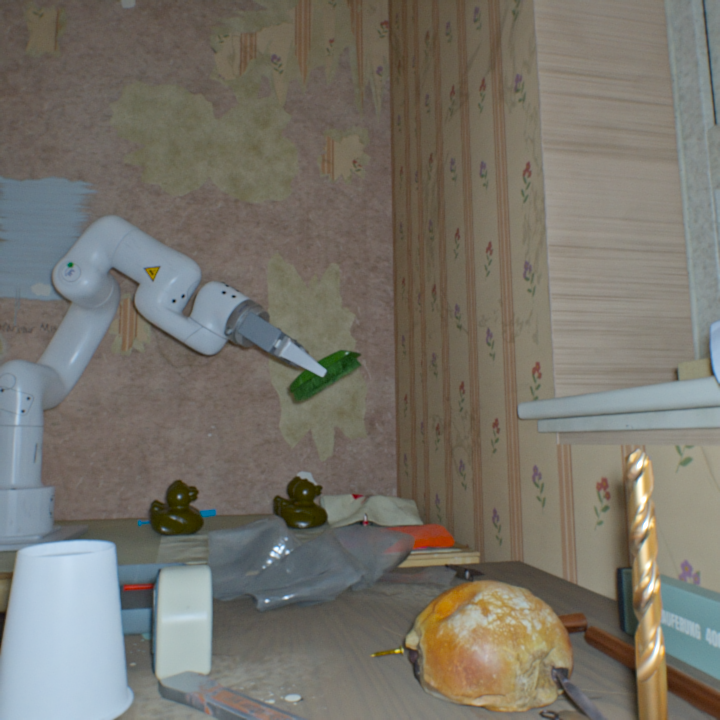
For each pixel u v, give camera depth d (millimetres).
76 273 1024
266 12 1541
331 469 1427
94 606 358
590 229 787
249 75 1510
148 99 1452
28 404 1003
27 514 967
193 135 1463
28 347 1330
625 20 841
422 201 1289
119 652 371
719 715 339
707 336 779
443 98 1168
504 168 897
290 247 1476
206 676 397
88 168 1404
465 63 1057
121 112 1436
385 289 1510
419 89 1323
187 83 1477
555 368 752
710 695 349
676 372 786
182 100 1469
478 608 379
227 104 1490
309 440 1426
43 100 1404
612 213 797
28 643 342
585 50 822
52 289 1355
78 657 347
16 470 983
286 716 338
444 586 676
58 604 348
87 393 1342
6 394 990
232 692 372
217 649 478
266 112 1507
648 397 529
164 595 425
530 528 801
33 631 343
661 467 558
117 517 1322
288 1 1557
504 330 889
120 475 1334
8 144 1376
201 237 1436
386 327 1498
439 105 1190
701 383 470
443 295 1151
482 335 967
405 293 1406
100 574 366
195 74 1484
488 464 936
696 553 514
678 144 827
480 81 990
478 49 1000
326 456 1429
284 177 1495
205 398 1391
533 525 793
